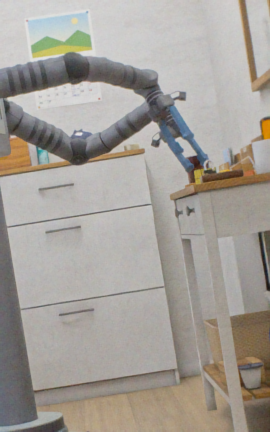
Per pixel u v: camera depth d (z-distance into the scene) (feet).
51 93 18.449
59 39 18.420
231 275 16.454
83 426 15.402
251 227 12.063
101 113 18.451
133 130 14.294
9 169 17.718
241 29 15.061
